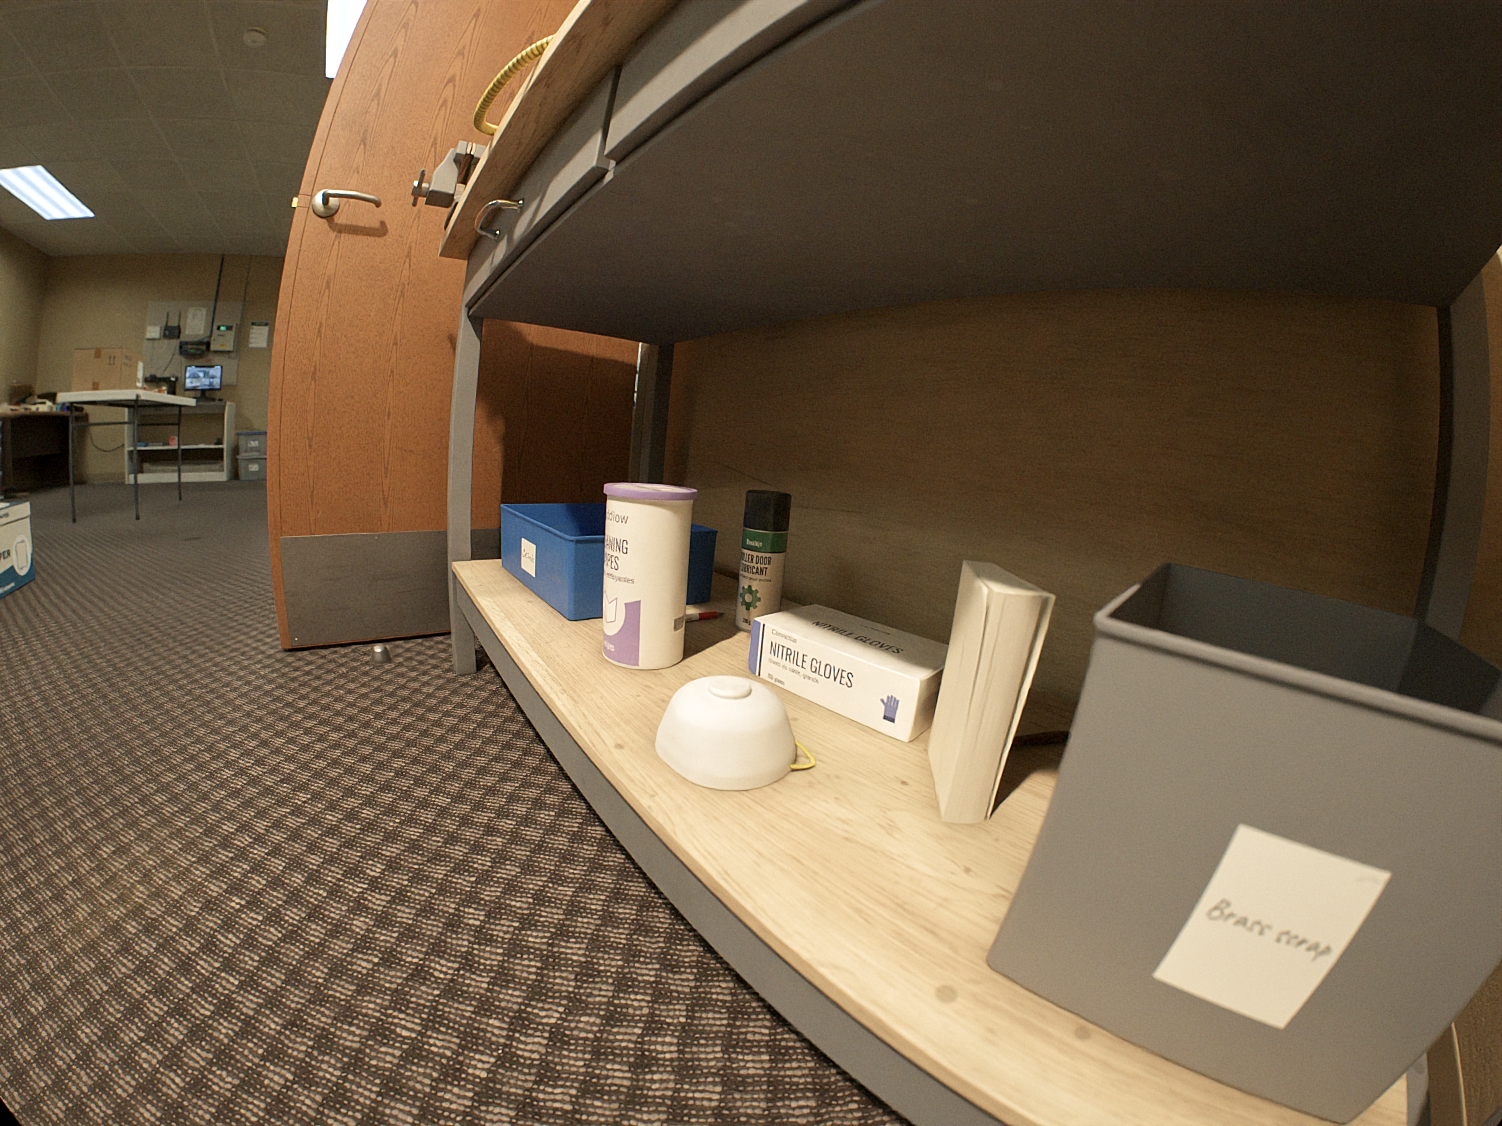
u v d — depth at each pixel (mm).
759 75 242
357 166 788
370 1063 229
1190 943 135
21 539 667
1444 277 164
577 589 695
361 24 656
